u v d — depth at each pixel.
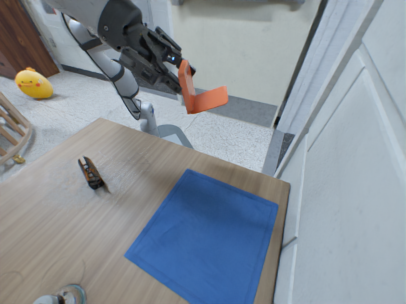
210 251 0.322
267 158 1.465
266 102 1.561
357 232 0.149
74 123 1.818
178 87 0.287
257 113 1.672
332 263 0.167
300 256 0.240
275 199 0.394
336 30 1.080
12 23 2.110
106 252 0.322
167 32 2.179
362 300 0.121
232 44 1.365
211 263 0.309
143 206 0.384
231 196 0.399
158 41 0.297
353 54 0.319
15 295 0.280
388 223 0.122
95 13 0.241
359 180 0.171
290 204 0.374
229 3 1.202
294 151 0.519
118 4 0.243
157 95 2.209
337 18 1.034
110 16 0.243
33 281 0.293
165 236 0.340
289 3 1.074
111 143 0.524
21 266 0.308
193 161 0.473
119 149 0.506
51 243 0.333
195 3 1.288
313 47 1.183
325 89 0.378
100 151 0.501
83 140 0.533
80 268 0.305
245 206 0.382
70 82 2.477
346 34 1.073
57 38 2.356
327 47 1.152
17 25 2.152
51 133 1.709
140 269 0.304
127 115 1.913
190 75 0.330
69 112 1.958
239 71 1.481
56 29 2.251
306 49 1.273
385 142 0.154
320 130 0.356
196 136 1.668
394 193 0.126
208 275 0.296
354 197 0.169
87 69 2.516
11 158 1.486
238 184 0.422
